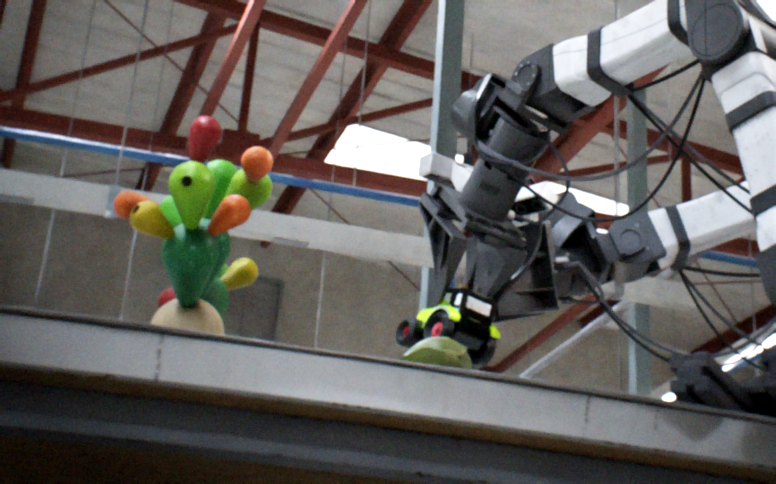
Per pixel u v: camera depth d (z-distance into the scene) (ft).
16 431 3.344
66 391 3.384
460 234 5.362
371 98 35.612
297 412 3.506
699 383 3.640
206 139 3.912
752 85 4.683
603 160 36.596
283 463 3.518
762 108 4.621
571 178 5.310
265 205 42.098
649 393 24.152
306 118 37.026
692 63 5.151
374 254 14.356
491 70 33.714
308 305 43.141
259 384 3.417
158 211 3.907
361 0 24.474
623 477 3.720
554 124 5.462
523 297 5.531
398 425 3.567
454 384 3.566
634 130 26.240
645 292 15.071
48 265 41.293
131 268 41.973
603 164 36.670
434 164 5.650
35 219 41.723
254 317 42.392
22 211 41.706
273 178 15.604
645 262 5.920
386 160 38.681
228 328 41.950
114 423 3.387
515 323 44.983
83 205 13.608
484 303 5.361
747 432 3.762
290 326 42.706
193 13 33.496
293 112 28.249
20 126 29.334
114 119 38.724
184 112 36.782
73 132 29.471
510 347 44.598
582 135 28.617
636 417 3.682
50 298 40.931
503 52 32.959
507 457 3.645
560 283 5.797
